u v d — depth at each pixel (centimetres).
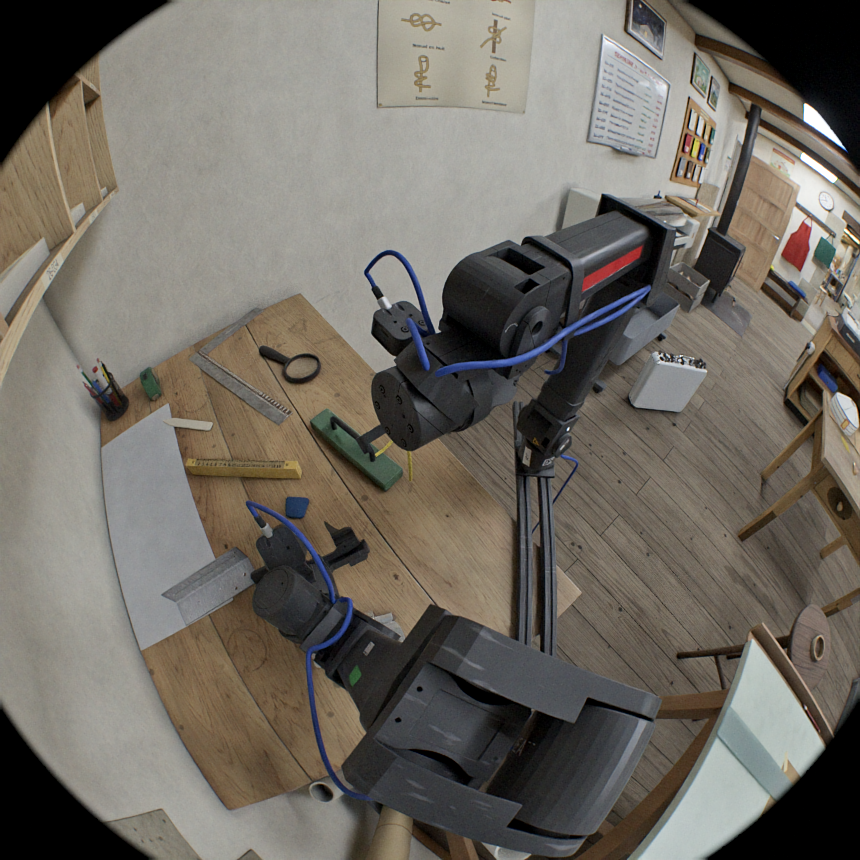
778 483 160.3
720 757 24.0
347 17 41.4
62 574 30.4
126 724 23.7
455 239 124.6
